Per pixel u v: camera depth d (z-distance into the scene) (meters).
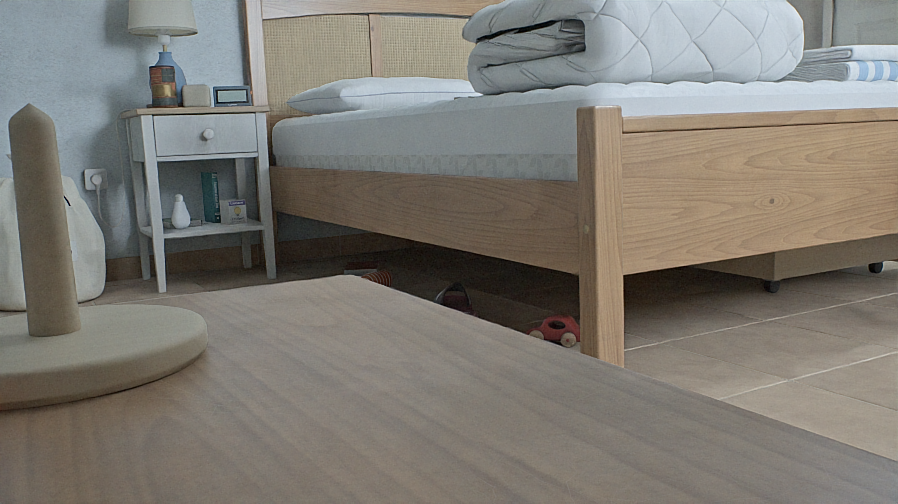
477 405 0.260
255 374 0.304
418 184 1.902
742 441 0.222
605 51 1.488
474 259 3.029
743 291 2.261
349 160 2.367
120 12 2.788
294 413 0.259
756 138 1.505
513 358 0.311
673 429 0.232
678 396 0.260
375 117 2.178
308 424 0.249
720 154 1.465
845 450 0.213
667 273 2.582
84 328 0.331
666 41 1.539
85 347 0.301
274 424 0.250
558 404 0.257
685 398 0.258
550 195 1.451
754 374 1.518
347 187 2.291
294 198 2.714
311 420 0.252
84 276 2.472
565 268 1.436
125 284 2.802
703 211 1.461
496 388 0.276
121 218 2.798
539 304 2.202
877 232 1.711
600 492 0.194
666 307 2.103
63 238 0.319
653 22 1.515
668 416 0.243
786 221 1.570
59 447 0.238
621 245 1.362
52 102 2.719
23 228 0.313
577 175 1.360
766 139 1.518
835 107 1.672
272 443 0.234
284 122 2.886
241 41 2.994
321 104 2.711
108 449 0.235
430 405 0.261
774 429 0.229
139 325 0.334
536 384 0.279
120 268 2.872
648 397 0.261
